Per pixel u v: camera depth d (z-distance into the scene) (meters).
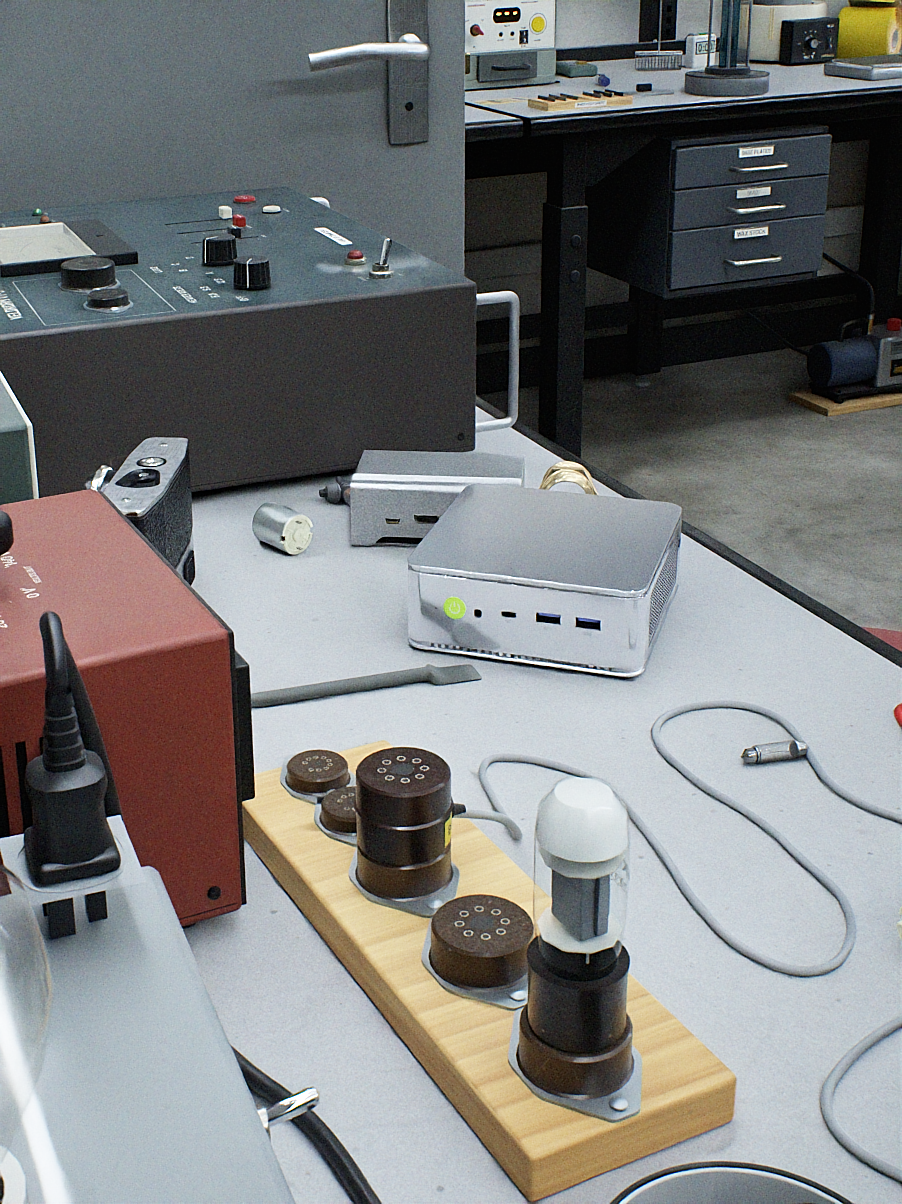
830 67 3.330
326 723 0.792
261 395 1.064
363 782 0.614
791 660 0.841
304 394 1.074
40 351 1.006
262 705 0.807
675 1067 0.531
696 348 4.251
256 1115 0.434
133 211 1.362
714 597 0.916
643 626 0.816
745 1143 0.523
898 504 3.280
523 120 2.909
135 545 0.672
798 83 3.237
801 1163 0.515
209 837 0.616
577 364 3.148
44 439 1.024
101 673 0.577
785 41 3.507
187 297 1.073
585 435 3.736
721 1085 0.524
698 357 4.262
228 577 0.962
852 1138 0.524
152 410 1.042
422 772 0.619
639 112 2.958
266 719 0.797
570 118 2.910
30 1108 0.437
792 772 0.737
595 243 3.360
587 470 1.117
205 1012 0.472
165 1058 0.454
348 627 0.893
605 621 0.816
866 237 4.111
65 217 1.346
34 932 0.511
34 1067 0.452
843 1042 0.567
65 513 0.709
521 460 1.017
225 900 0.628
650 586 0.822
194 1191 0.408
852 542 3.102
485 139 2.863
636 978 0.603
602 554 0.852
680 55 3.786
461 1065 0.534
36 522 0.700
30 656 0.578
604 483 1.093
